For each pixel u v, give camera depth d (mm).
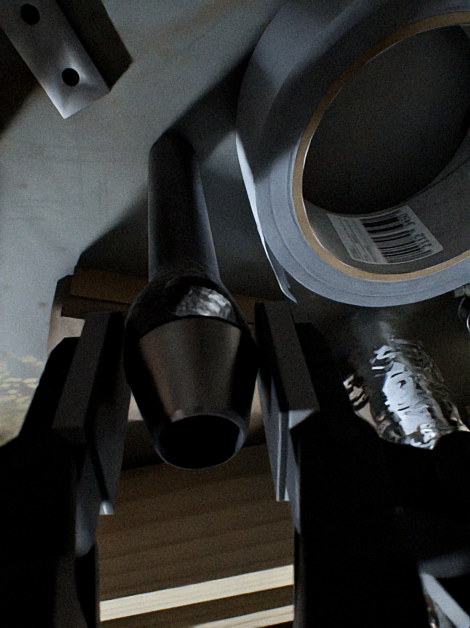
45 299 227
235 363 97
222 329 99
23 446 73
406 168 209
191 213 142
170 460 97
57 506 66
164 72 174
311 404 83
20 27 157
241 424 92
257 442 314
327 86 140
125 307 208
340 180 209
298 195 160
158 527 282
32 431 85
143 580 261
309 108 144
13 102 174
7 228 203
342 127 195
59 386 94
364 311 252
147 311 106
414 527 72
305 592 51
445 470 69
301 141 149
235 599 298
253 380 102
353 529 62
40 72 165
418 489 73
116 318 106
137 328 103
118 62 170
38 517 65
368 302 193
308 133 148
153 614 299
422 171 211
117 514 290
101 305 205
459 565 74
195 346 95
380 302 193
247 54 174
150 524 283
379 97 189
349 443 72
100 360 94
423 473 75
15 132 180
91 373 91
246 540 270
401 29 133
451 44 181
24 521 65
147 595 258
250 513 281
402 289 191
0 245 207
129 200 202
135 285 220
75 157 189
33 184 193
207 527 278
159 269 123
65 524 64
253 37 171
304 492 67
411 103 192
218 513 283
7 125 178
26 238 207
